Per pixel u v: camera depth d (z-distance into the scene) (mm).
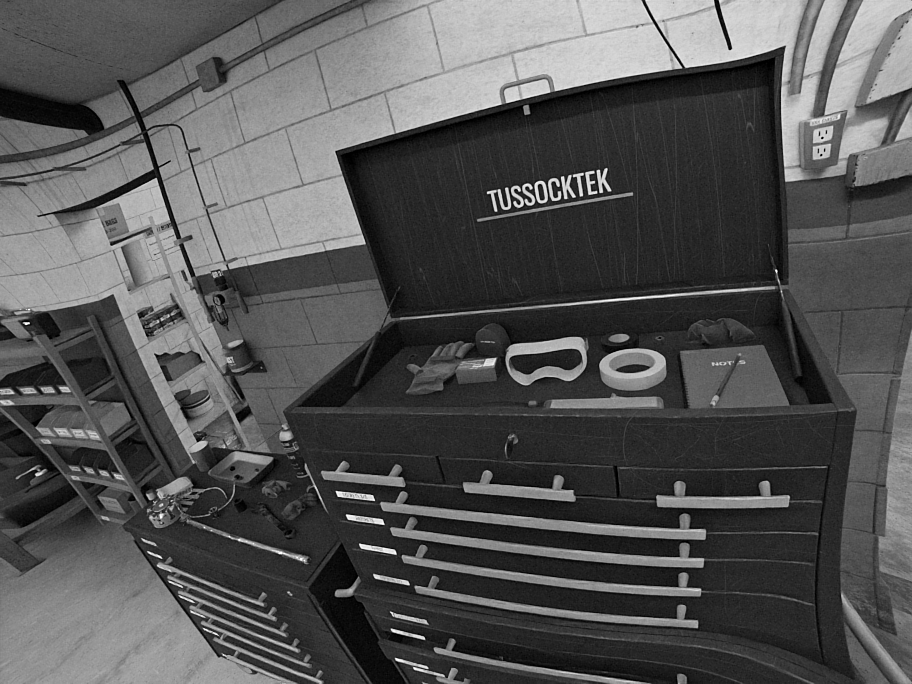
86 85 1679
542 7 1140
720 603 718
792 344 723
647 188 926
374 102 1419
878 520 1398
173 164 1819
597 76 1176
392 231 1175
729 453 600
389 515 912
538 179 993
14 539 2958
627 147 904
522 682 935
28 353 2360
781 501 561
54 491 3121
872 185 1046
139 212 3820
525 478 745
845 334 1204
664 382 813
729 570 682
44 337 2275
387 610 1044
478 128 987
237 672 1902
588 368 919
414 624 1034
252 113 1585
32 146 2085
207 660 1989
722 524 651
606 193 958
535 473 733
